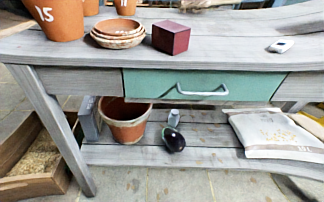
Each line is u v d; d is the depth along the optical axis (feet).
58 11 1.186
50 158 3.246
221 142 2.753
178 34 1.140
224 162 2.486
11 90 4.987
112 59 1.169
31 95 1.403
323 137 2.760
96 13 1.973
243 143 2.604
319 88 1.367
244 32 1.625
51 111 1.528
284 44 1.290
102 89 1.400
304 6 2.160
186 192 2.951
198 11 2.199
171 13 2.094
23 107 4.459
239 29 1.689
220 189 3.007
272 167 2.462
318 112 4.601
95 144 2.704
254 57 1.224
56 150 3.387
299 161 2.575
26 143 3.347
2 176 3.011
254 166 2.454
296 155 2.489
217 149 2.651
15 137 3.100
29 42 1.323
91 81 1.349
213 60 1.175
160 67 1.203
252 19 1.955
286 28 1.680
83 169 2.314
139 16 1.961
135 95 1.429
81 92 1.425
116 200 2.831
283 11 2.125
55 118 1.592
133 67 1.207
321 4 2.106
